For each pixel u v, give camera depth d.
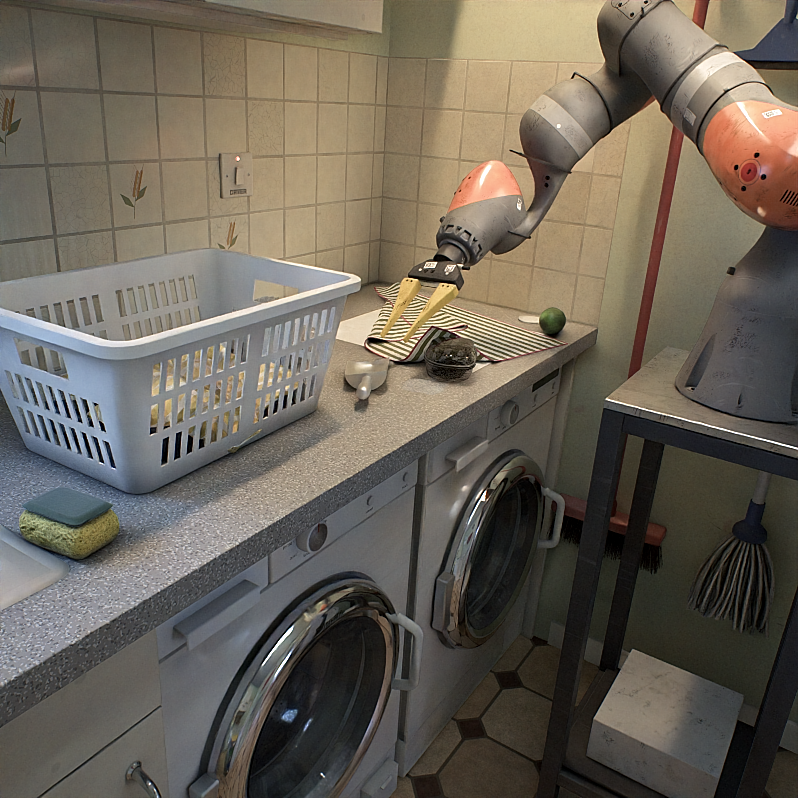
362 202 1.877
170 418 0.885
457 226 1.369
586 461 1.836
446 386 1.306
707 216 1.525
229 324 0.882
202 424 0.958
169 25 1.290
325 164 1.723
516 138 1.699
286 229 1.668
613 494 1.272
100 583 0.739
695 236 1.549
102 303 1.088
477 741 1.723
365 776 1.473
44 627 0.675
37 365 1.010
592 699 1.662
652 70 1.245
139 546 0.802
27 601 0.707
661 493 1.752
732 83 1.150
